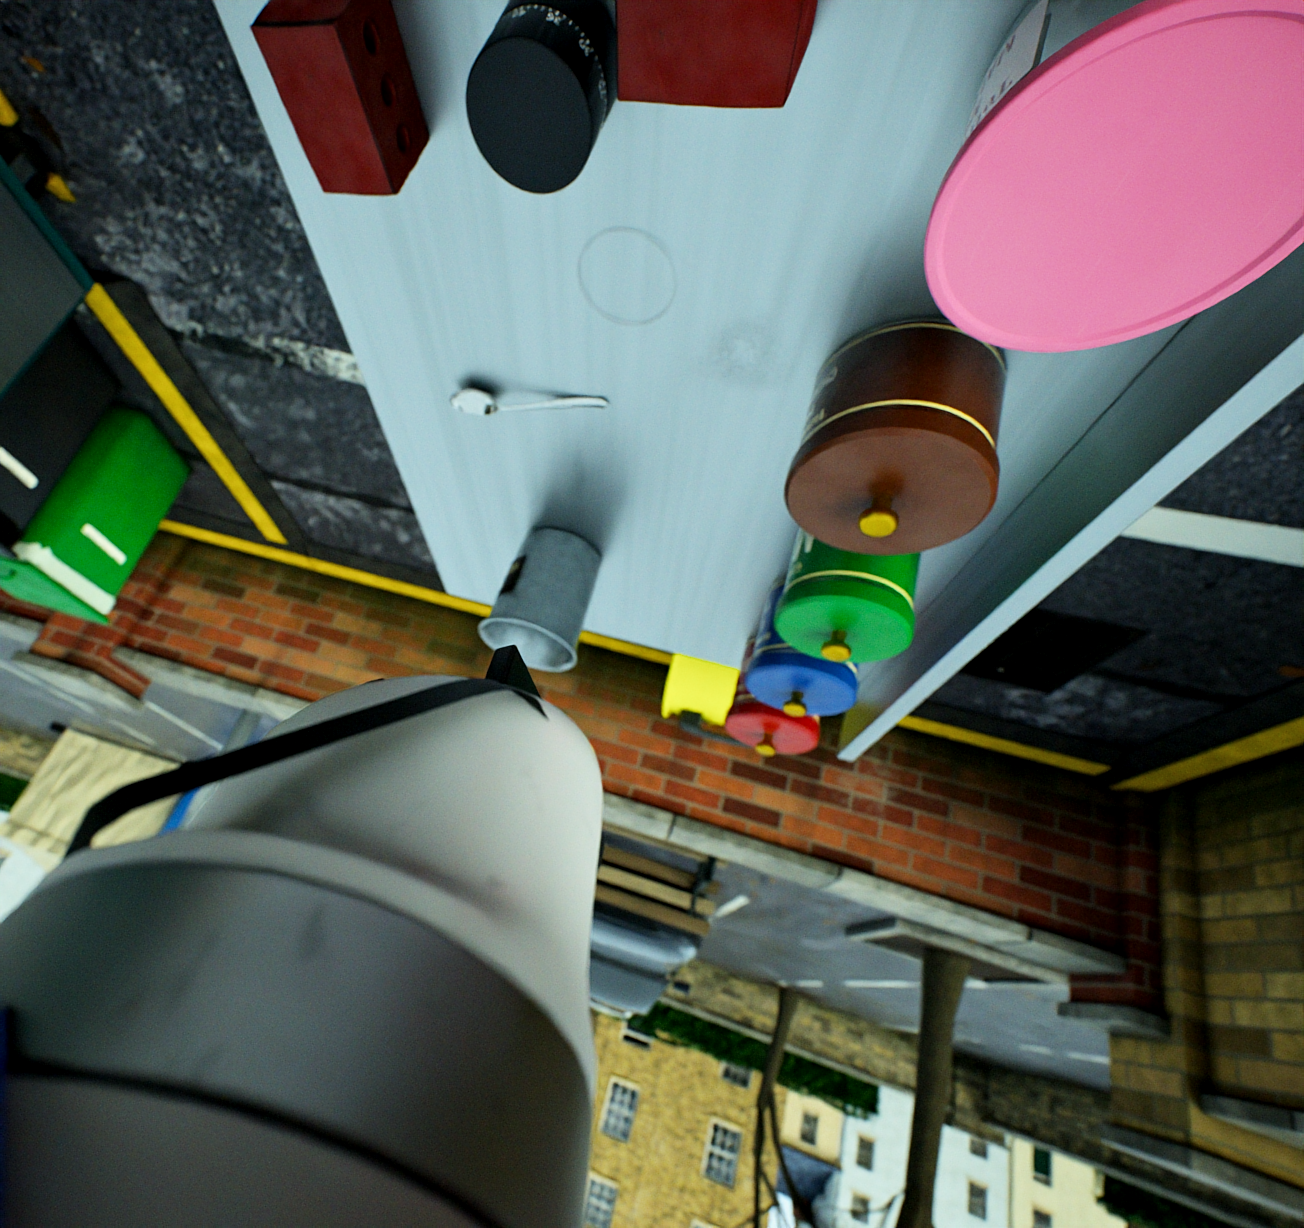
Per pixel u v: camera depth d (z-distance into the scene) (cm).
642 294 46.7
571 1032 8.1
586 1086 8.2
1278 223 27.2
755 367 48.9
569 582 71.7
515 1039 7.1
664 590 78.4
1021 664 217.2
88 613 248.3
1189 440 35.7
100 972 6.2
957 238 30.4
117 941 6.4
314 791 9.7
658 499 64.7
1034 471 49.6
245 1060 5.7
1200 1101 210.9
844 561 52.8
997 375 42.0
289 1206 5.2
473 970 7.2
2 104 156.3
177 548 328.9
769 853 255.3
